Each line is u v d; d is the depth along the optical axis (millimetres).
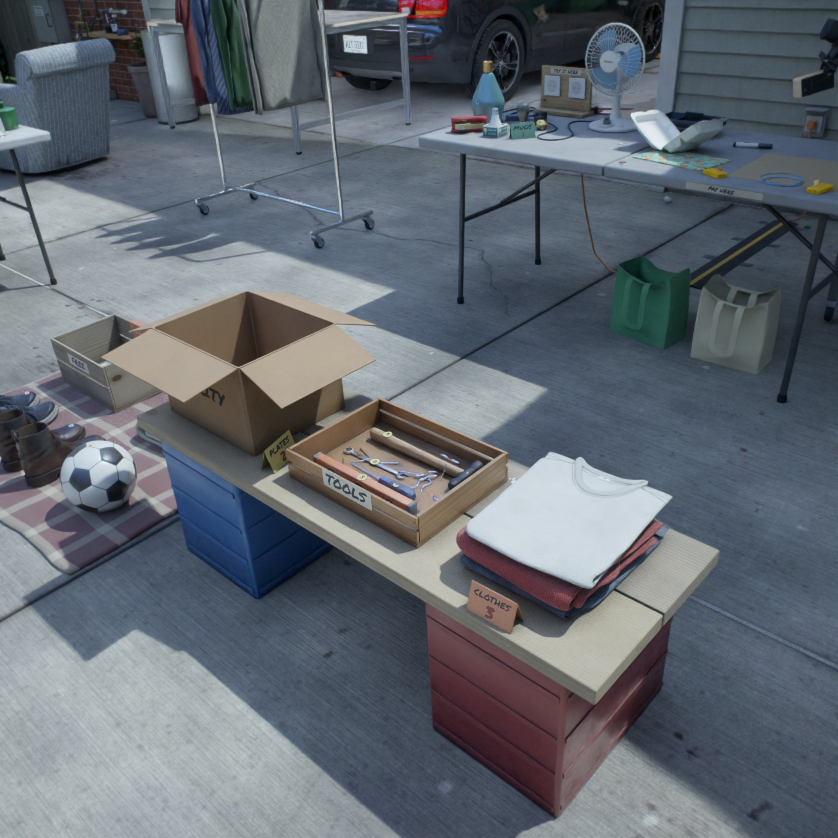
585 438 2738
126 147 6926
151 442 2815
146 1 7930
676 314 3218
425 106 7873
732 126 4670
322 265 4268
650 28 9385
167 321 2068
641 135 3260
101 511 2440
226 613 2109
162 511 2481
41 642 2052
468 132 3452
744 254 4104
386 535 1677
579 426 2804
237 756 1741
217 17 4202
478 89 3500
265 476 1879
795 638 1949
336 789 1663
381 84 7828
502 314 3631
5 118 3919
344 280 4071
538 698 1457
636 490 1608
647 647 1650
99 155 6455
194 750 1759
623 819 1579
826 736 1716
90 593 2198
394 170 5861
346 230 4745
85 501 2386
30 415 2924
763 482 2483
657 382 3041
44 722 1840
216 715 1835
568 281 3925
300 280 4099
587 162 2947
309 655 1974
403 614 2077
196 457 1994
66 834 1606
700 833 1548
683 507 2397
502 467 1781
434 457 1844
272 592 2169
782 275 3866
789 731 1731
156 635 2054
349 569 2232
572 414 2874
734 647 1934
